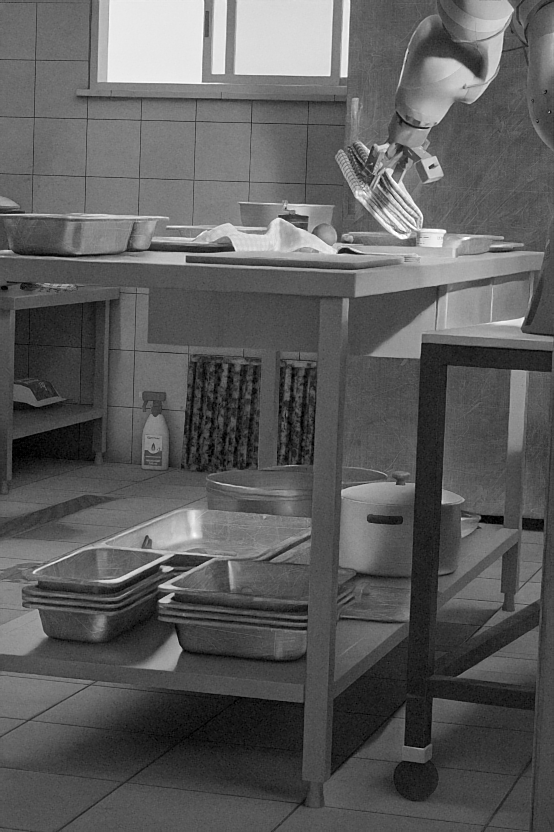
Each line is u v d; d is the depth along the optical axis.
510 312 4.601
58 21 7.234
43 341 7.361
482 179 6.054
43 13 7.247
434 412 3.264
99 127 7.227
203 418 7.173
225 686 3.294
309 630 3.252
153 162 7.182
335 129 6.988
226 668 3.350
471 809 3.307
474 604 4.989
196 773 3.457
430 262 3.755
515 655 4.443
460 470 6.152
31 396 7.033
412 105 3.867
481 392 6.113
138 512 6.224
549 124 3.251
